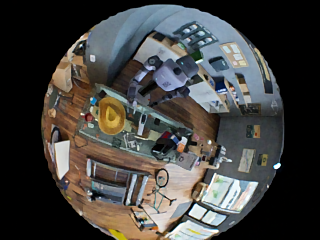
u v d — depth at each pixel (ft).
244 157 7.831
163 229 8.168
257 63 2.043
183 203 9.673
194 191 10.513
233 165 8.739
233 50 2.972
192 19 1.953
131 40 2.470
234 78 5.409
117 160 5.836
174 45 4.169
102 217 3.959
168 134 3.458
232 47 2.772
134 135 3.226
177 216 9.396
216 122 12.541
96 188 4.259
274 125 4.277
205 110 10.901
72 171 3.663
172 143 3.113
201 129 10.473
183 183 9.299
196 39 3.710
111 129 2.808
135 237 5.018
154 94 7.261
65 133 3.643
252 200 2.754
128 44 2.614
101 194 4.365
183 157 4.115
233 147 9.708
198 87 7.253
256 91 4.723
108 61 2.187
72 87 3.718
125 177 6.080
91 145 4.875
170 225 8.886
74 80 3.567
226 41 2.618
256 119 7.616
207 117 11.148
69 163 3.618
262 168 4.638
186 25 2.716
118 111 2.873
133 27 1.344
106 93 2.644
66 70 1.743
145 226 3.805
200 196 9.532
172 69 2.513
